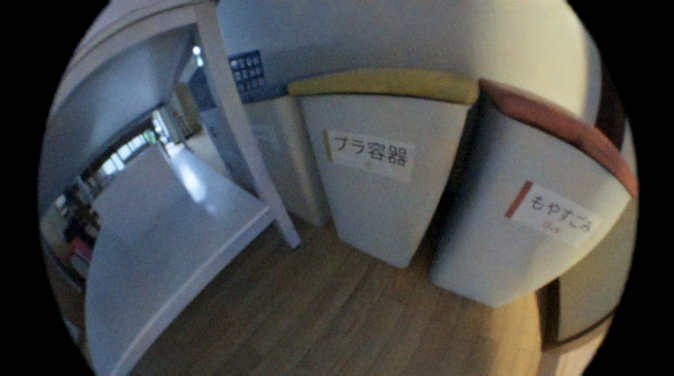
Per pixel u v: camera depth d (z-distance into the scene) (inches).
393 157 9.94
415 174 9.74
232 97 9.94
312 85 9.45
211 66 7.71
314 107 10.87
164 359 9.64
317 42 19.60
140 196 14.55
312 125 12.16
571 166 3.25
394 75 6.69
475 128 12.70
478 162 9.03
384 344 12.84
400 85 6.72
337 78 8.37
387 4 11.74
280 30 20.57
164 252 12.85
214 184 21.46
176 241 13.93
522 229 6.71
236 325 15.08
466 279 12.49
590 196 2.66
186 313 15.53
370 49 16.92
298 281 19.18
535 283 7.32
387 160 10.36
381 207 13.63
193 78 20.96
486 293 11.76
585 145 2.02
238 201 17.52
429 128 7.46
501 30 7.15
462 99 5.48
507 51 8.22
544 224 5.47
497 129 5.77
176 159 38.04
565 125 2.74
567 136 2.87
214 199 18.61
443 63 13.48
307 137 16.39
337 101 9.56
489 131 7.07
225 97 9.52
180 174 27.91
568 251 4.51
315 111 11.07
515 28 5.92
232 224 14.94
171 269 11.27
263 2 17.29
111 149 32.48
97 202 8.73
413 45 13.94
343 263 20.38
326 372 11.37
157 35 3.85
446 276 14.08
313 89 9.65
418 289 16.43
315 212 22.81
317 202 21.87
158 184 16.61
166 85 18.37
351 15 14.61
